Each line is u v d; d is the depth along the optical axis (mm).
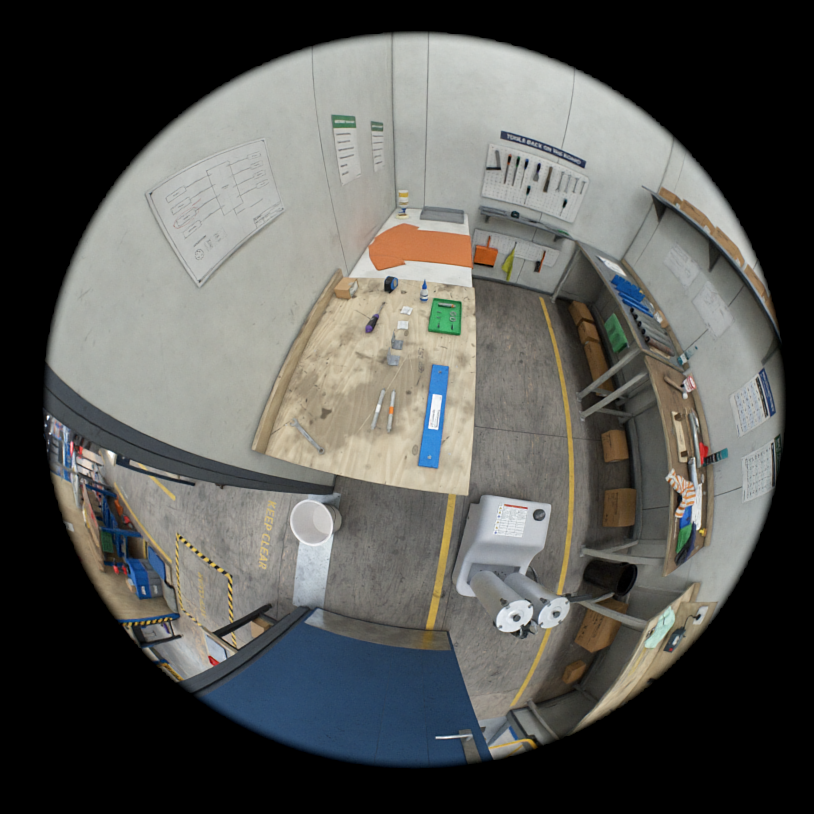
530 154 889
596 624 689
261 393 632
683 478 536
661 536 765
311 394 738
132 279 124
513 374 1781
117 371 143
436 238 1325
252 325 532
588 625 753
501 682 645
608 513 1194
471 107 600
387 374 772
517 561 1012
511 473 1440
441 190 1447
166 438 280
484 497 1110
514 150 903
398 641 797
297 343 765
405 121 808
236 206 297
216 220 265
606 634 554
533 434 1559
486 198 1438
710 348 555
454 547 1237
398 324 869
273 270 551
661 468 1010
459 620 995
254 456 614
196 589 845
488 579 815
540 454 1492
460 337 846
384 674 480
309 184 519
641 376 942
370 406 721
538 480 1411
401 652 688
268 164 298
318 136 384
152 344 223
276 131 221
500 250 1917
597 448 1493
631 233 1112
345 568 1161
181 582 820
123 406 163
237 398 521
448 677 474
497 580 785
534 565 1145
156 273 178
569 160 791
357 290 973
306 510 1214
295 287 696
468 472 633
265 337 605
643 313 963
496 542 948
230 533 1175
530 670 671
